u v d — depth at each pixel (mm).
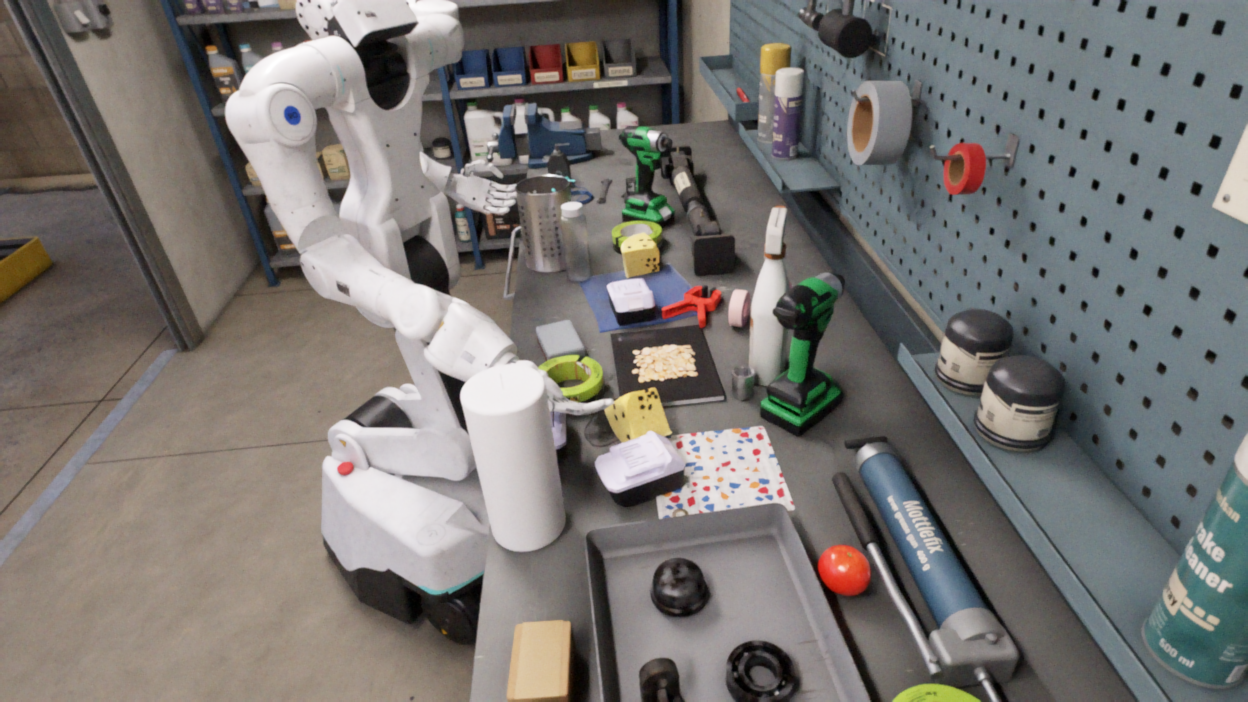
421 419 1982
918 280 1117
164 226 3052
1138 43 643
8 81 4920
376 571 1835
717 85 2010
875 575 884
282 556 2150
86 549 2218
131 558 2177
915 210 1105
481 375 877
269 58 1150
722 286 1513
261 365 3027
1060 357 790
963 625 757
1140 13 638
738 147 2253
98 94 2725
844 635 818
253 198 3768
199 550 2188
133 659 1889
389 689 1776
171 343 3224
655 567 906
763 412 1136
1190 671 546
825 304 1021
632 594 874
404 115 1369
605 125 3381
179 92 3269
